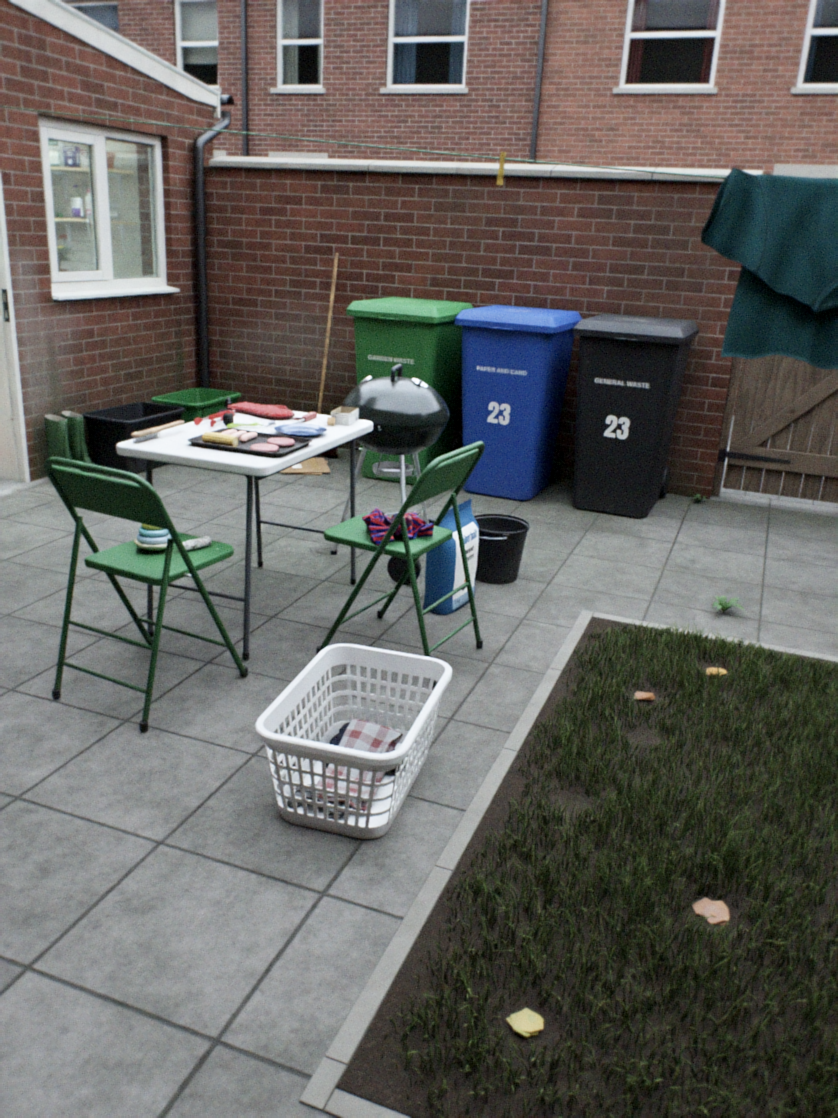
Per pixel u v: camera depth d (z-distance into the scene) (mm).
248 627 3222
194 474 5590
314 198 5973
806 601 4078
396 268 5914
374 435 3899
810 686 3230
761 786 2650
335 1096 1638
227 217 6233
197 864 2217
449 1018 1785
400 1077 1682
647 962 1981
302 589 3918
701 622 3792
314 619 3626
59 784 2498
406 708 2749
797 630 3762
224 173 6146
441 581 3680
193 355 6537
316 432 3472
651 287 5394
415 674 2720
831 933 2093
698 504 5511
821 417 5386
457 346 5596
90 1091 1630
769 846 2339
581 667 3327
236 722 2853
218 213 6248
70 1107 1599
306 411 6454
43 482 5263
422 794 2538
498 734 2863
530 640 3539
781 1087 1702
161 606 2721
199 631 3468
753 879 2231
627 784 2578
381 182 5784
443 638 3213
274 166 5975
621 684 3216
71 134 5175
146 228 5948
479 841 2346
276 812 2428
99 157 5409
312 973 1912
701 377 5442
